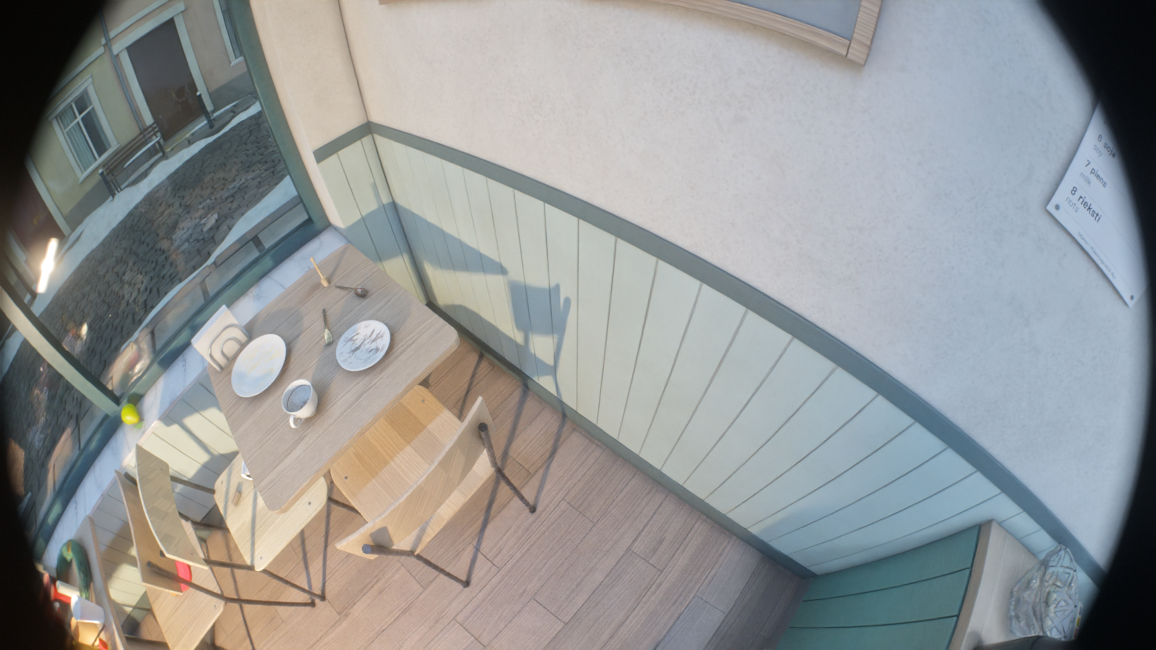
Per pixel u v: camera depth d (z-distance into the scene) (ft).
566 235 2.818
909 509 2.071
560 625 3.756
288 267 4.062
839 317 1.761
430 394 3.762
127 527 2.521
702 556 4.181
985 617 1.117
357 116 3.429
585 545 4.309
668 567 4.127
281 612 3.492
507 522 4.462
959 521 1.739
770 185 1.596
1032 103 0.514
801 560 3.629
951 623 1.277
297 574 3.839
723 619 3.712
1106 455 0.646
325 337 3.008
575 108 2.003
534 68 1.955
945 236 1.113
